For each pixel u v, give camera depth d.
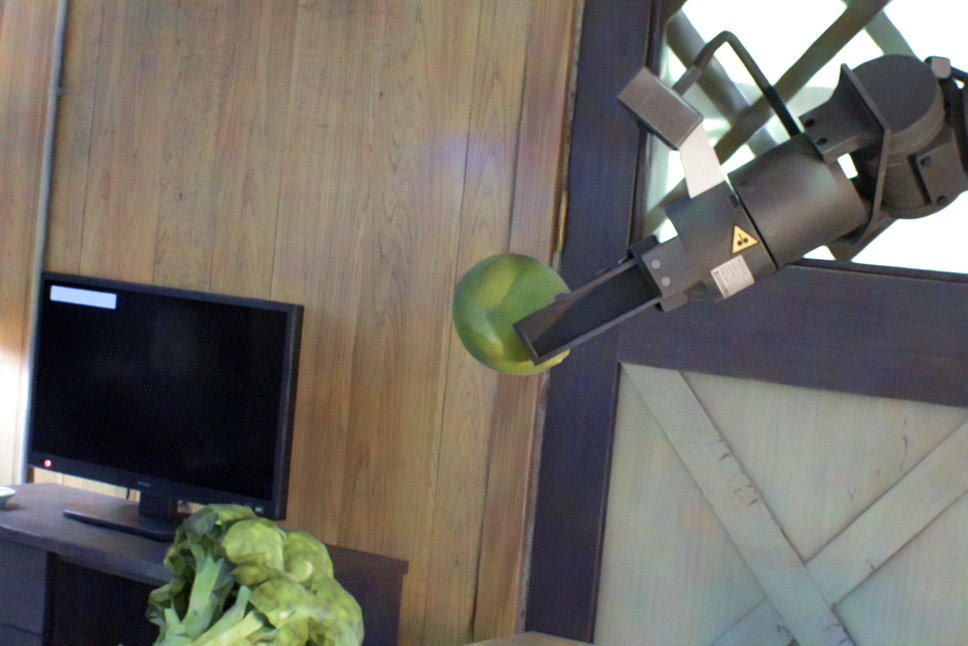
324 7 3.379
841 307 2.858
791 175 1.047
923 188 1.054
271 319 3.127
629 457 3.063
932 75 1.036
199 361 3.209
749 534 2.939
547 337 1.055
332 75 3.368
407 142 3.280
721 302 2.964
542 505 3.131
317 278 3.380
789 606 2.901
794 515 2.909
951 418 2.777
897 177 1.048
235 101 3.485
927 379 2.783
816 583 2.880
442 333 3.237
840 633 2.856
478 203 3.202
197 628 1.075
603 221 3.077
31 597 3.132
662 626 3.027
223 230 3.496
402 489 3.278
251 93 3.465
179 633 1.072
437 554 3.238
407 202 3.278
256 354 3.143
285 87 3.423
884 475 2.832
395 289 3.290
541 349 1.056
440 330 3.239
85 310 3.353
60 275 3.389
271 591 1.055
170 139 3.569
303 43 3.403
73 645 3.164
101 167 3.663
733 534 2.954
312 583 1.079
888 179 1.051
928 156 1.031
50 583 3.125
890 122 1.028
